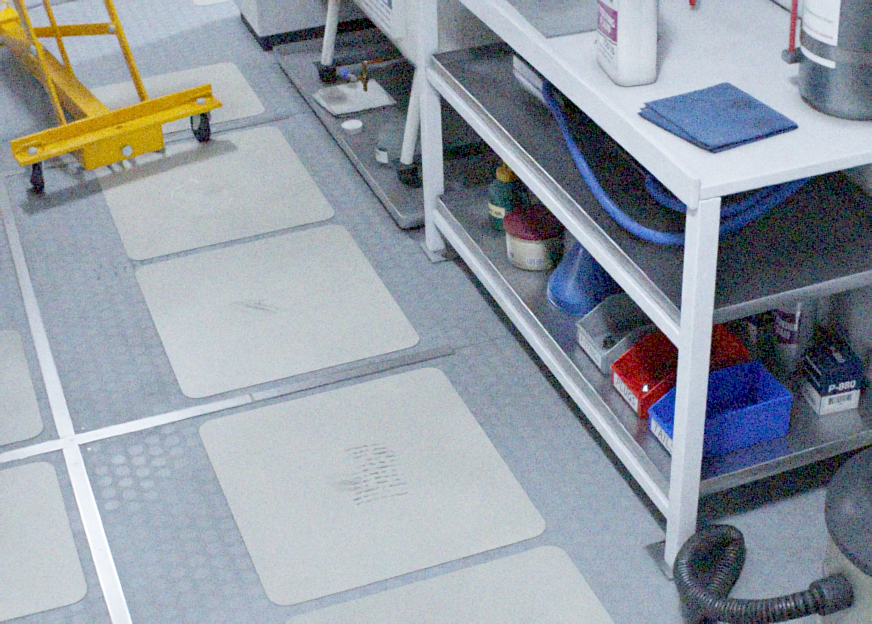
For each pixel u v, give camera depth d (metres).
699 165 1.903
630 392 2.362
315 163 3.345
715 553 2.233
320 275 2.939
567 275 2.603
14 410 2.592
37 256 3.045
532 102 2.627
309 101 3.561
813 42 1.966
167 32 4.042
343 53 3.823
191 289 2.912
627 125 1.985
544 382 2.619
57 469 2.453
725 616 1.922
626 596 2.164
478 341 2.732
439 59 2.778
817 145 1.943
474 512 2.332
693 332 1.969
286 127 3.506
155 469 2.447
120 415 2.575
